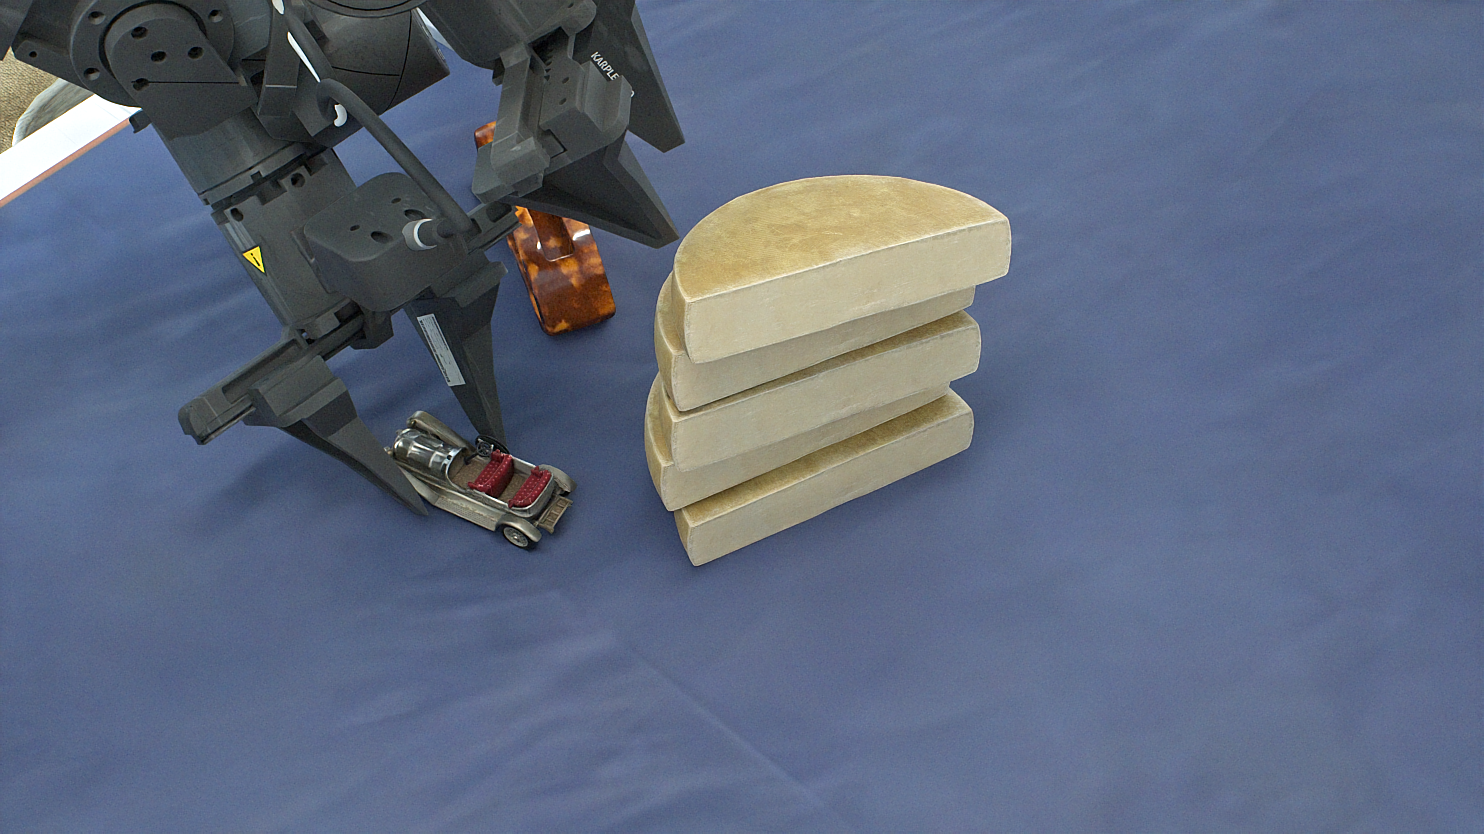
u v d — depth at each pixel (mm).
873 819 782
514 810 788
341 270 761
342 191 823
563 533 869
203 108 766
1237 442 892
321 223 771
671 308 796
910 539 864
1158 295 947
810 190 811
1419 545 857
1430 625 832
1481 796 783
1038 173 998
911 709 812
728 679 822
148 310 954
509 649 833
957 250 785
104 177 1010
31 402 920
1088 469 885
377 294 756
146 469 895
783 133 1020
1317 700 811
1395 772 790
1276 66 1043
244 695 822
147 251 977
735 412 800
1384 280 950
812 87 1040
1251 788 787
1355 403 905
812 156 1009
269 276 820
